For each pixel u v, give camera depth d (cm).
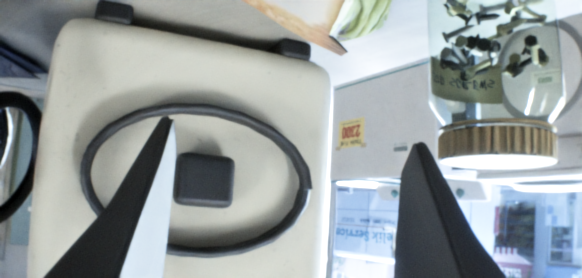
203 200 29.5
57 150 28.1
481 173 164.2
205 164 29.8
